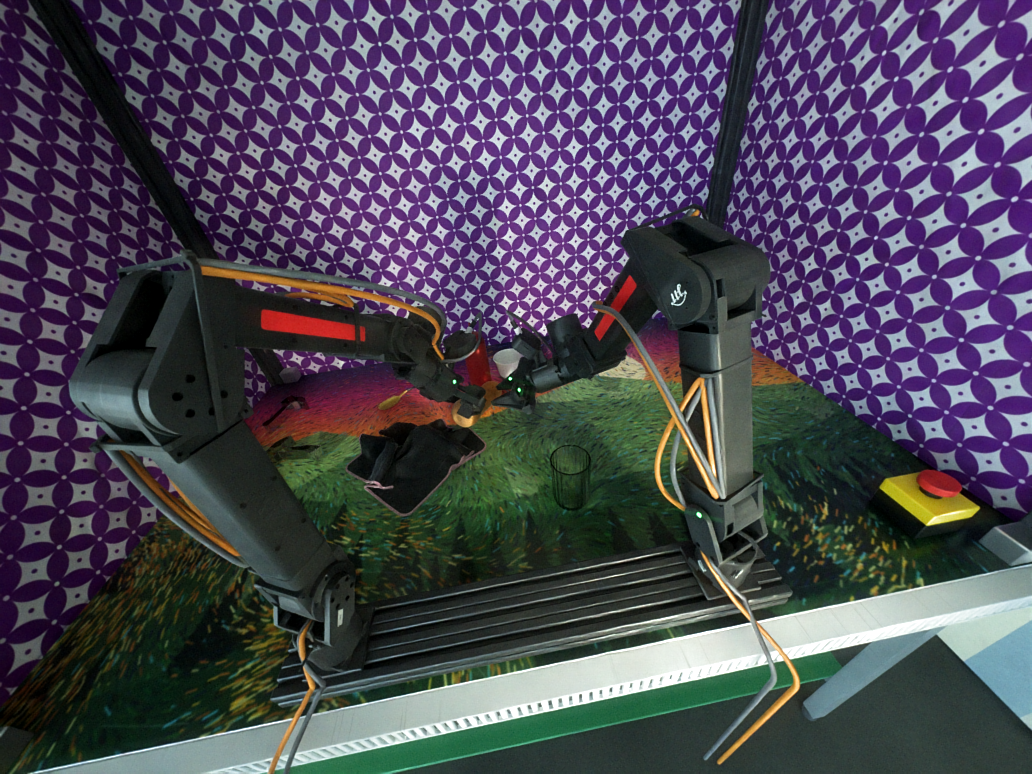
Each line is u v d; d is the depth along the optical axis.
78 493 0.566
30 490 0.511
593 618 0.437
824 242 0.710
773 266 0.845
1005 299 0.474
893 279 0.600
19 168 0.560
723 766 0.880
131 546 0.628
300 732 0.370
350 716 0.406
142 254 0.739
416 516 0.622
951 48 0.485
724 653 0.416
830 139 0.665
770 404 0.761
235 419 0.280
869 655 0.716
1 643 0.460
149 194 0.778
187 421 0.233
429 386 0.559
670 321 0.339
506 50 0.757
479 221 0.936
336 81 0.748
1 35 0.566
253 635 0.488
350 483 0.705
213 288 0.242
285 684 0.415
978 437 0.525
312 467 0.756
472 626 0.440
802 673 0.827
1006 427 0.494
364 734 0.392
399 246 0.944
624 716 0.800
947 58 0.490
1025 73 0.426
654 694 0.825
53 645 0.507
